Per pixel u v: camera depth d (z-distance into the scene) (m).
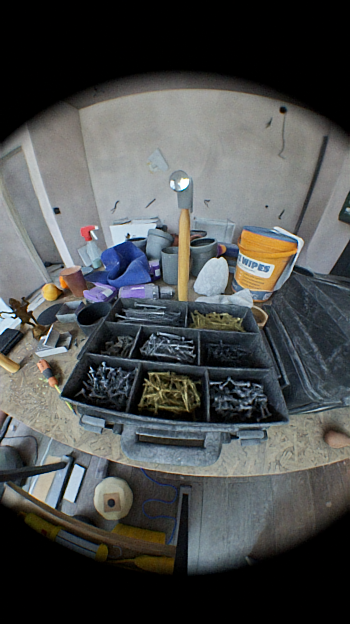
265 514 0.423
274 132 1.038
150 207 2.009
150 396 0.174
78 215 1.680
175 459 0.159
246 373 0.193
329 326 0.122
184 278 0.305
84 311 0.342
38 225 2.189
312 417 0.211
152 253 0.597
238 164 1.436
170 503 0.492
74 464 0.580
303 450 0.173
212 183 1.676
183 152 1.407
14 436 0.602
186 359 0.205
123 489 0.503
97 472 0.536
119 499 0.465
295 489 0.486
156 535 0.359
